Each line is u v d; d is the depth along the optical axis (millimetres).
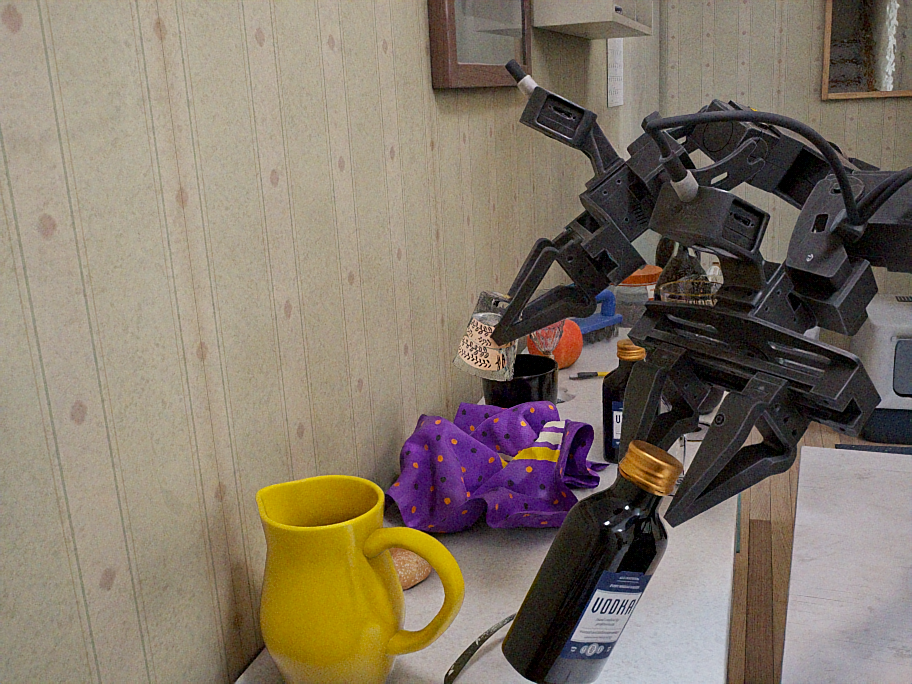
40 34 495
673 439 537
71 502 531
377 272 952
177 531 632
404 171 1015
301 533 601
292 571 614
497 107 1364
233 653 707
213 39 653
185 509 640
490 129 1333
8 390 483
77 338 531
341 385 878
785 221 3521
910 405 2971
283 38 748
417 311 1069
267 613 632
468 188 1241
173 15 607
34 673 507
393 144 981
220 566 685
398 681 668
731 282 510
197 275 644
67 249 521
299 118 779
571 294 683
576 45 1927
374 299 947
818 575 945
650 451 484
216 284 668
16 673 494
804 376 467
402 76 999
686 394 538
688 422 543
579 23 1514
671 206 470
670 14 3448
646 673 661
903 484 1141
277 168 746
